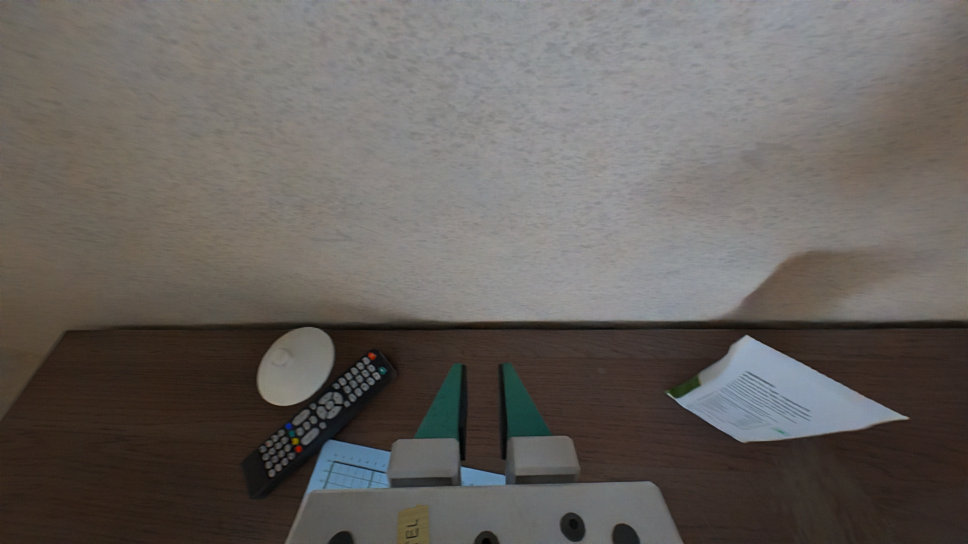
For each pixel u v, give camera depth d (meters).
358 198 0.256
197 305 0.461
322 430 0.379
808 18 0.143
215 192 0.259
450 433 0.111
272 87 0.183
